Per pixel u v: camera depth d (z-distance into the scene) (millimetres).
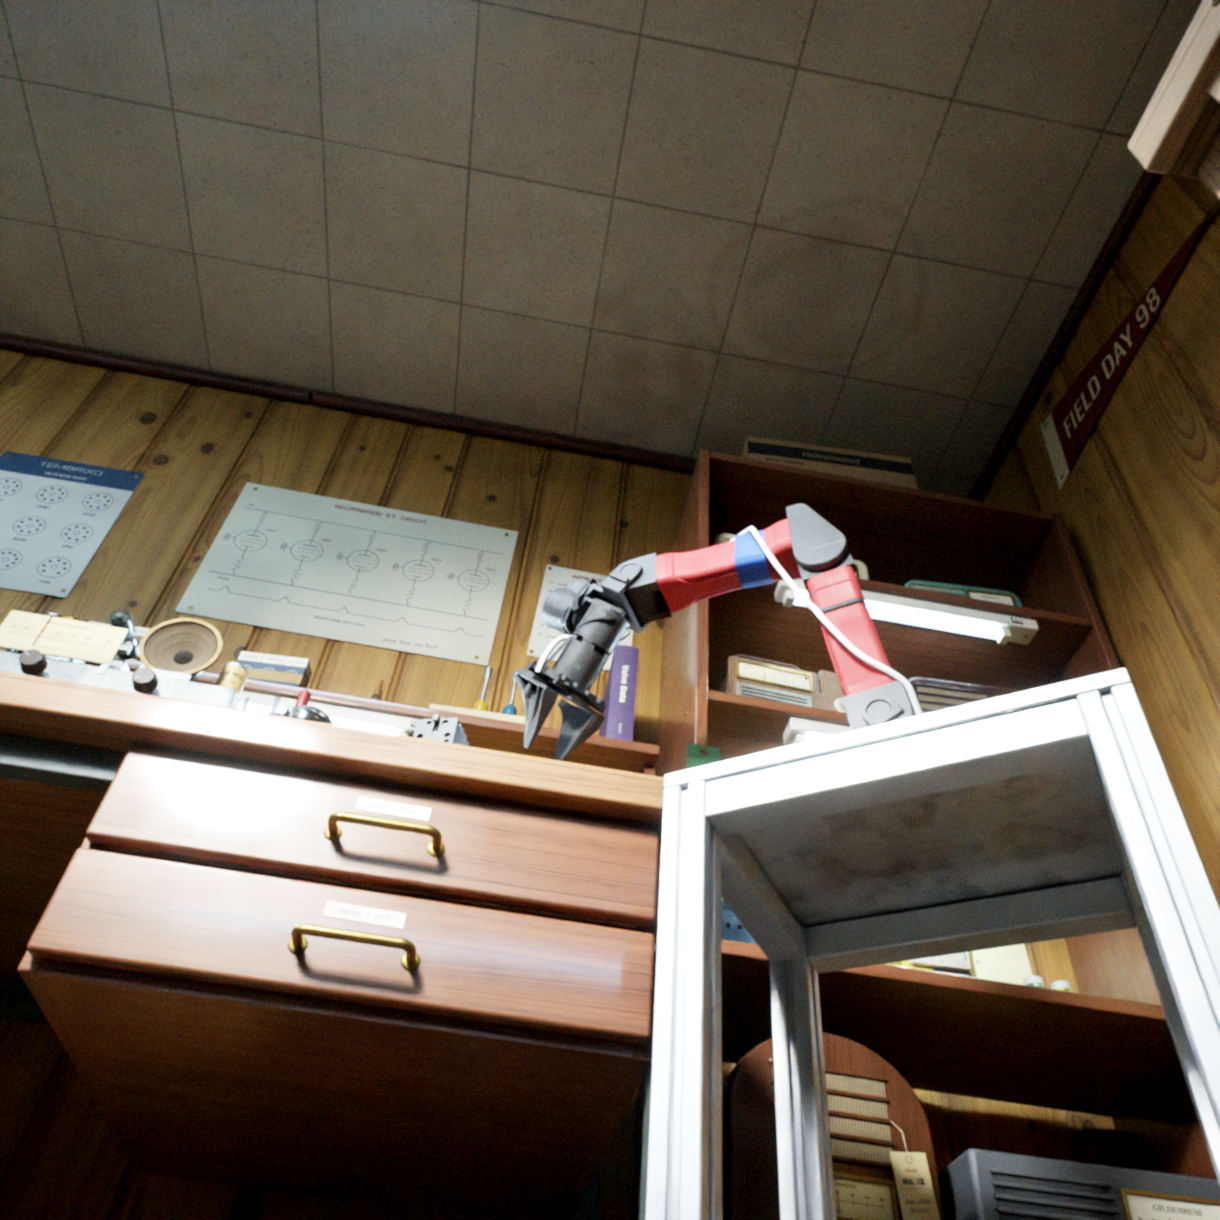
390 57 1928
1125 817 688
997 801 874
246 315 2349
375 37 1905
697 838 844
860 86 1902
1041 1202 1155
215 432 2348
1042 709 776
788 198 2061
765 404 2414
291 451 2345
